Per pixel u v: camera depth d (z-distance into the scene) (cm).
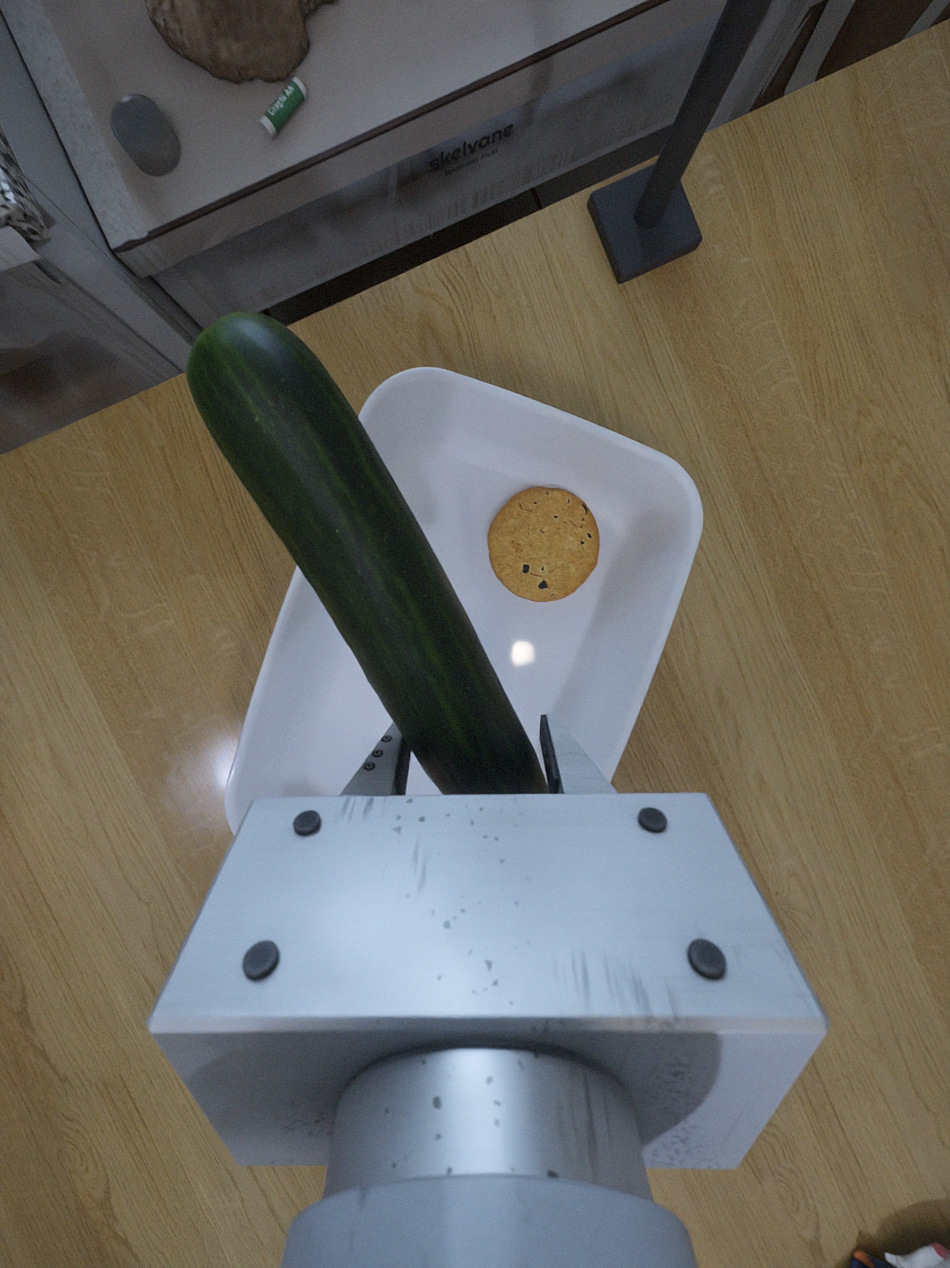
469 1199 6.4
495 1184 6.5
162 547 37.3
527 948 9.0
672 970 8.6
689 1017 8.1
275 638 31.1
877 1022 39.1
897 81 35.2
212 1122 10.0
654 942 9.1
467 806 11.8
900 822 38.2
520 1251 6.1
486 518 36.2
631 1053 8.4
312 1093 9.3
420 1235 6.3
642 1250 6.5
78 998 39.3
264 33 43.7
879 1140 39.6
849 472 36.7
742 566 37.1
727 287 36.0
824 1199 39.9
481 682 15.4
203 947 9.2
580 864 10.4
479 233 122.0
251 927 9.5
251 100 45.7
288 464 12.0
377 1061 8.6
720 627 37.4
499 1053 8.1
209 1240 40.3
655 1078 8.8
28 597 37.5
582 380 36.4
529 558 35.2
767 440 36.6
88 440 36.9
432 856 10.7
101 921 38.9
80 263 43.9
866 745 37.9
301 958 9.0
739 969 8.6
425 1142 7.3
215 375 11.4
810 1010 8.1
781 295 36.1
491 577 36.5
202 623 37.6
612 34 46.6
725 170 35.6
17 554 37.3
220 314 63.0
